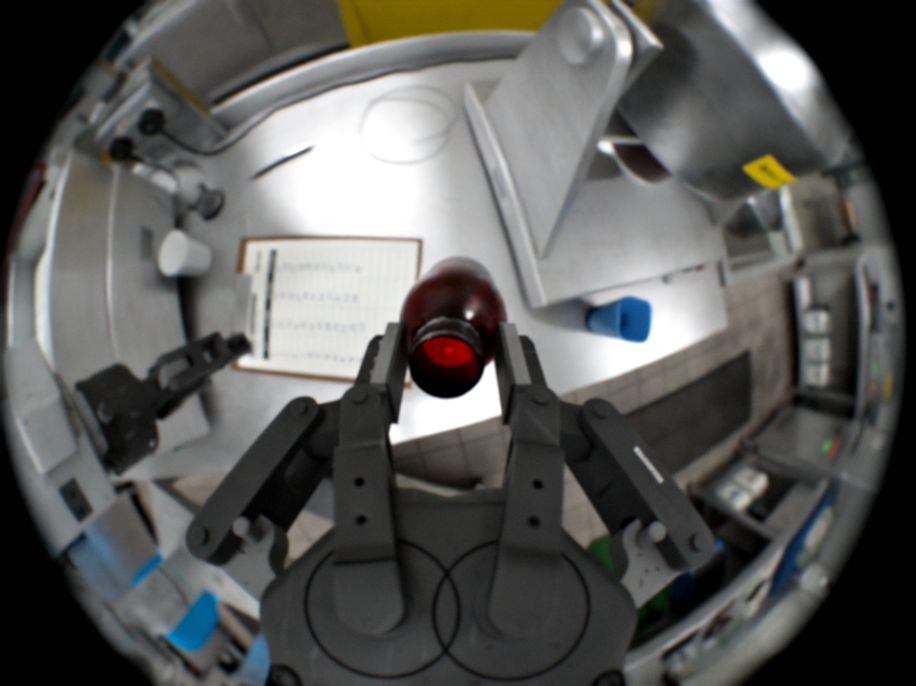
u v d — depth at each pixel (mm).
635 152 287
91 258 190
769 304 1457
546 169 270
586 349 458
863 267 550
